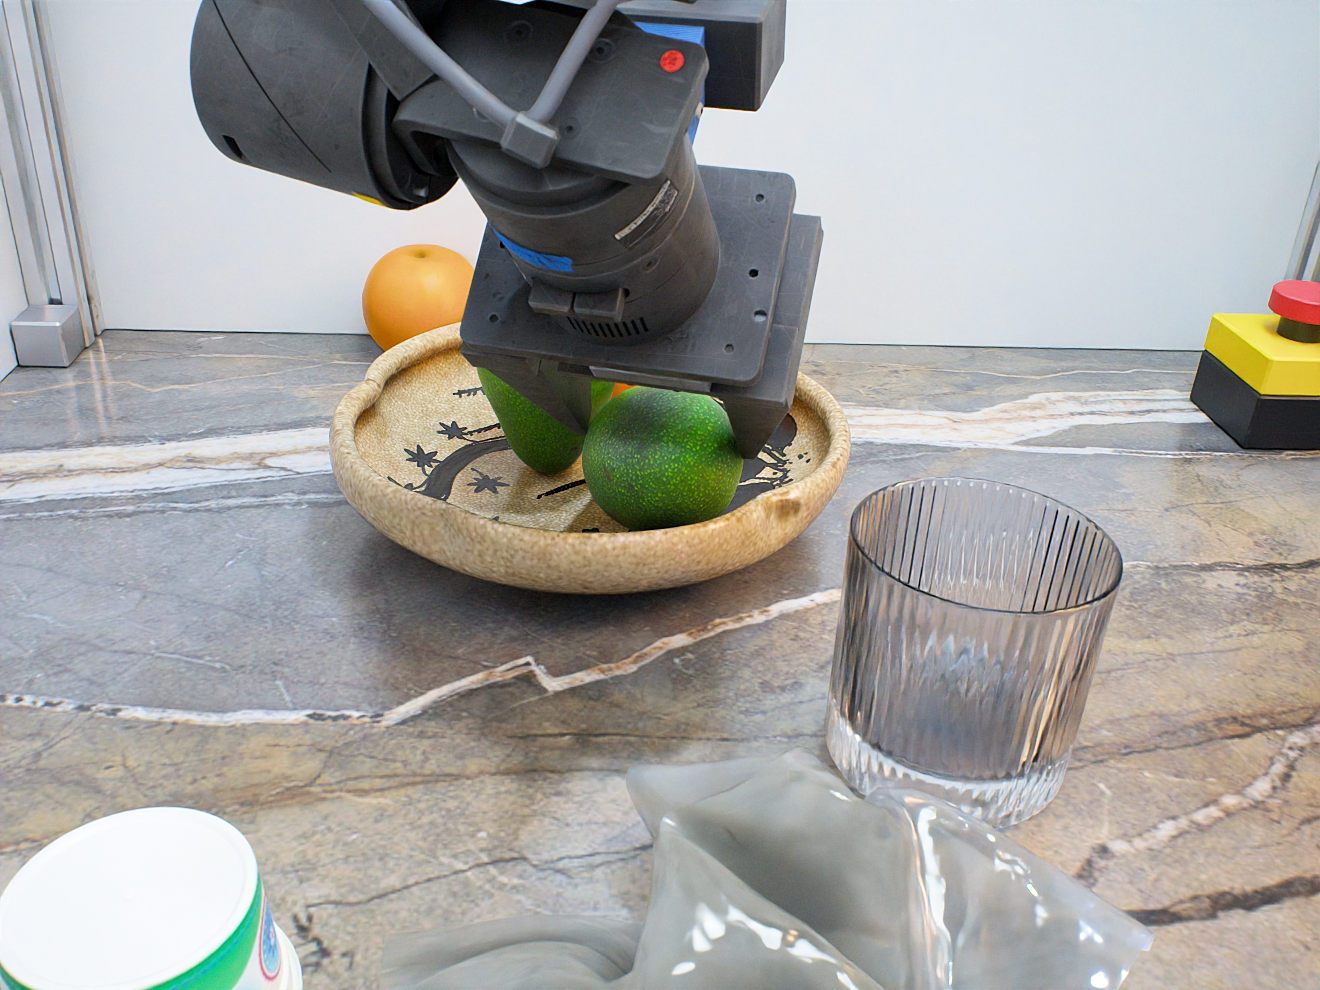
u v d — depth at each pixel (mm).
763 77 411
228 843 319
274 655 462
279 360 709
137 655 458
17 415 630
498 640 478
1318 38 701
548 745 425
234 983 298
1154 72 704
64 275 689
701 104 410
